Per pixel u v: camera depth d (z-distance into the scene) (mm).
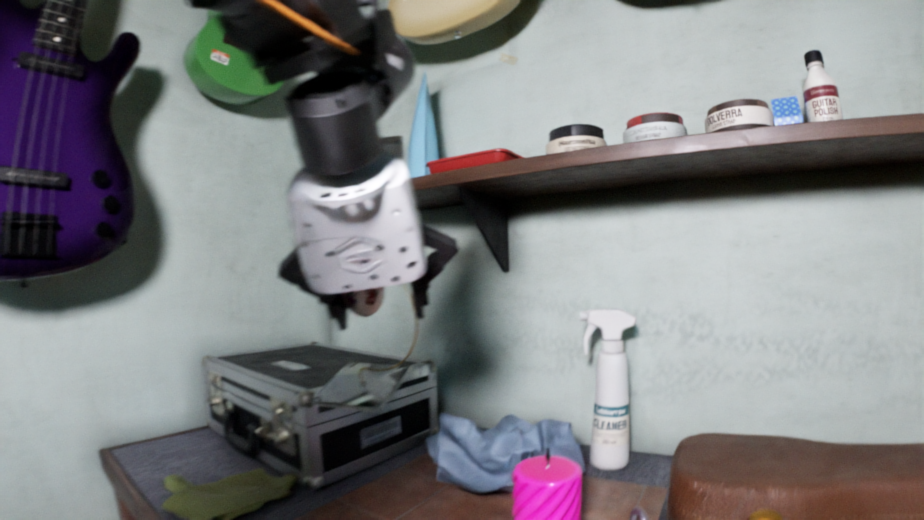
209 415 709
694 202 603
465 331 817
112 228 515
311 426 525
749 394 547
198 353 739
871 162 440
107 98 503
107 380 585
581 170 549
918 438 406
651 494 487
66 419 516
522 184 639
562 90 723
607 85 679
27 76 401
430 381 727
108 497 551
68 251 460
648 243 640
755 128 412
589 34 696
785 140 394
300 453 528
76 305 552
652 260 636
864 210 468
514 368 759
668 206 625
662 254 628
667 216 625
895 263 442
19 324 471
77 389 539
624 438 574
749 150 430
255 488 491
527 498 389
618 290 664
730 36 568
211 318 769
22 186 406
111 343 598
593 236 689
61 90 444
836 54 482
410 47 921
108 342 594
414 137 743
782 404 519
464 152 831
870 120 343
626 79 661
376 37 275
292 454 535
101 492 542
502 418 693
